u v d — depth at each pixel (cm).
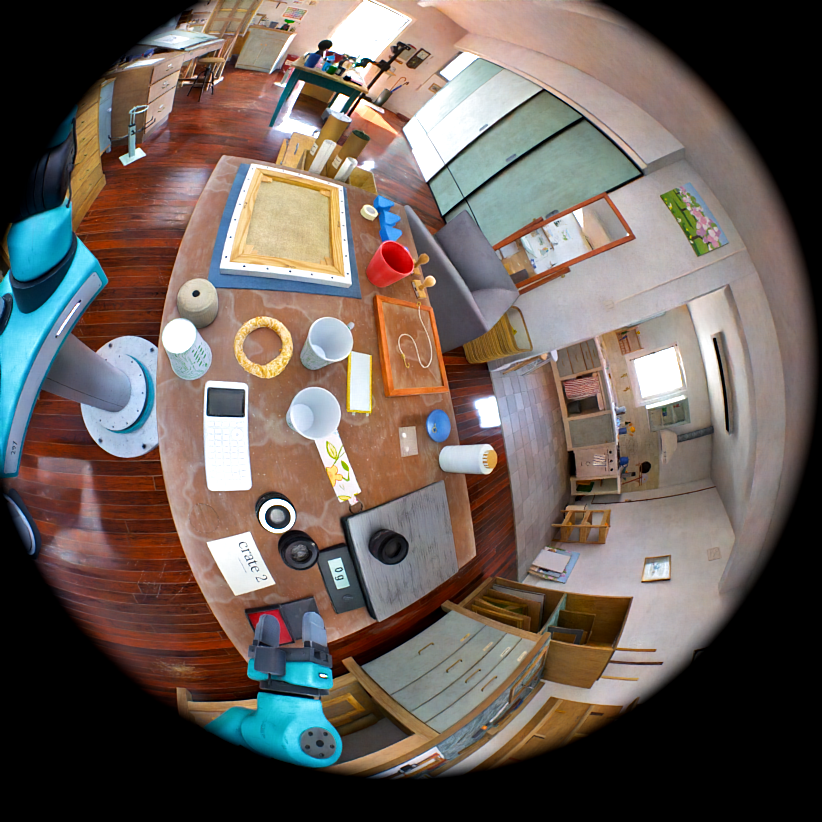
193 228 35.2
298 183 53.7
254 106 132.9
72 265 12.4
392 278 57.8
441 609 119.8
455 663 59.6
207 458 29.1
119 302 62.7
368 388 52.7
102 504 37.2
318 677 9.7
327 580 33.1
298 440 40.9
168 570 46.9
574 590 135.7
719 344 112.3
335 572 34.2
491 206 209.1
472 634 82.7
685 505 139.9
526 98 135.8
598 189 122.2
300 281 49.1
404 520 44.9
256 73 142.2
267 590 27.0
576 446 314.3
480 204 219.4
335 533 39.0
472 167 216.5
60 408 31.9
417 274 72.8
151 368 68.9
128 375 55.8
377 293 62.4
